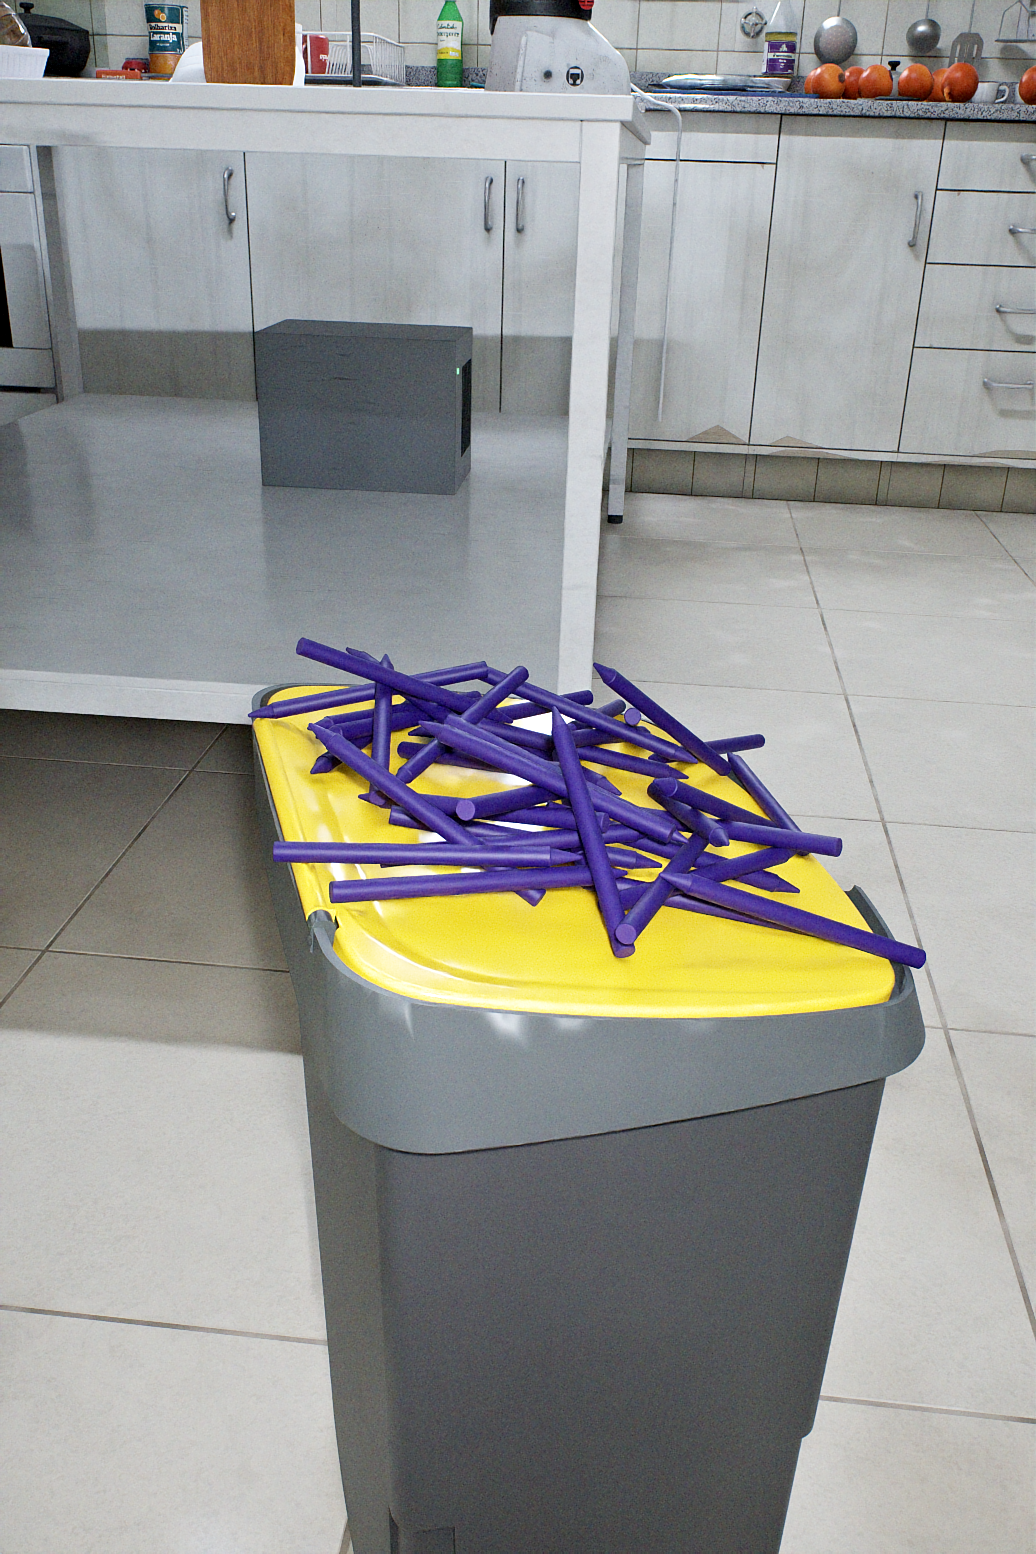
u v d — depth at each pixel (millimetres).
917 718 2023
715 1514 613
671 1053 462
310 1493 825
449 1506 561
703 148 2957
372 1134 457
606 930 511
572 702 655
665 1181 503
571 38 1745
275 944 1393
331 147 1204
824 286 3047
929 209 2959
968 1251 1026
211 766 1789
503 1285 507
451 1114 450
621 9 3311
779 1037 476
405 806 521
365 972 449
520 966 475
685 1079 467
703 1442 584
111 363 3295
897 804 1746
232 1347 923
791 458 3272
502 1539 577
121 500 2156
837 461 3263
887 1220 1054
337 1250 633
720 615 2455
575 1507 579
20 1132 1117
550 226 3057
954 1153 1128
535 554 1936
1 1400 879
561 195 3027
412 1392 525
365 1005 442
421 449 2229
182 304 3218
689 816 552
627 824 527
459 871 535
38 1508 810
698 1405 571
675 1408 567
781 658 2251
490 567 1868
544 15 1736
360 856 503
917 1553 801
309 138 1203
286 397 2214
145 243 3168
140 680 1441
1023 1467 856
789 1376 585
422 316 3169
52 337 3212
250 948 1385
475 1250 495
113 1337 928
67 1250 1000
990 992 1352
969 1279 1001
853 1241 1032
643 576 2671
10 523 2005
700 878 503
